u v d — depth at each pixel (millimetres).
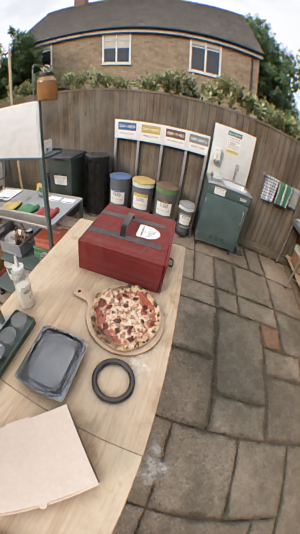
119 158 2960
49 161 2777
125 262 858
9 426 440
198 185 2653
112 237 916
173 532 685
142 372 636
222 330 1755
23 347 696
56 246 1115
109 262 895
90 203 3118
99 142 2932
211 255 2591
